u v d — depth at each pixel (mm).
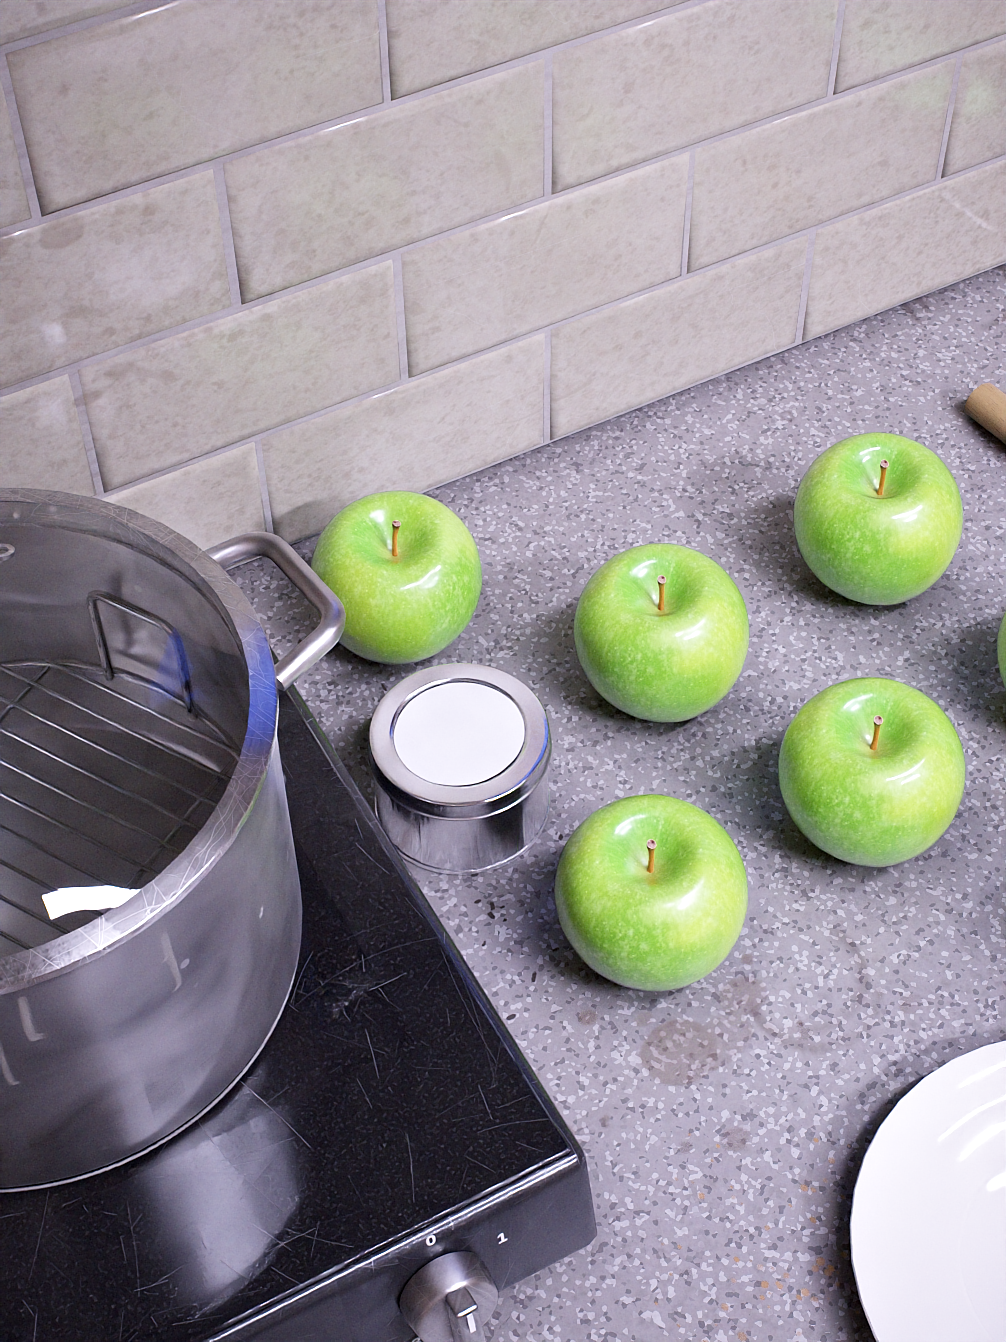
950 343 1118
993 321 1129
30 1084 691
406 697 905
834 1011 864
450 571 932
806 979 874
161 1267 729
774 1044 855
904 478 964
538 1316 784
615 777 940
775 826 922
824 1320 782
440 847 894
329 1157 754
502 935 888
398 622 930
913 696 876
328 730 958
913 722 868
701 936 820
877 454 970
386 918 818
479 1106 766
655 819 839
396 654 947
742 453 1068
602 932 822
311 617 1001
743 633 922
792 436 1075
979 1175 809
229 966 721
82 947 647
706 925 820
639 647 904
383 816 909
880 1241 784
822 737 867
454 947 816
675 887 818
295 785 858
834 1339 777
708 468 1061
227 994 729
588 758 947
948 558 968
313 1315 730
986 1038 855
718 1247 800
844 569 961
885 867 908
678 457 1066
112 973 666
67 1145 727
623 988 872
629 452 1069
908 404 1089
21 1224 739
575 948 843
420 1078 774
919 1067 847
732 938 836
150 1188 747
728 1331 779
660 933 815
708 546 1028
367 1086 772
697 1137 829
